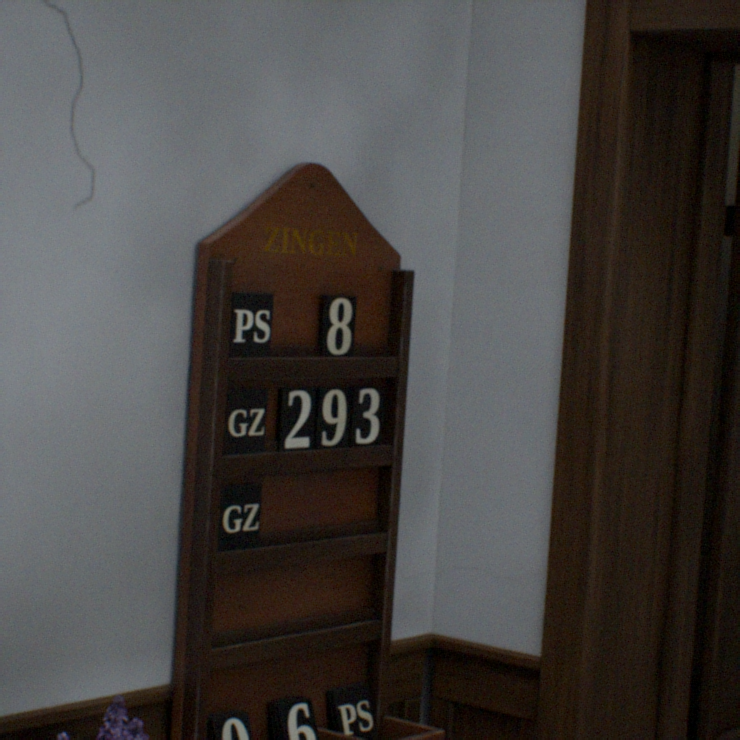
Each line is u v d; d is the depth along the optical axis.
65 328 2.282
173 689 2.471
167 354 2.421
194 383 2.439
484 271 2.854
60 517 2.302
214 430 2.421
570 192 2.759
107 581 2.373
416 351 2.829
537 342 2.796
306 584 2.630
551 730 2.771
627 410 2.771
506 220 2.829
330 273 2.613
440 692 2.920
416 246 2.807
